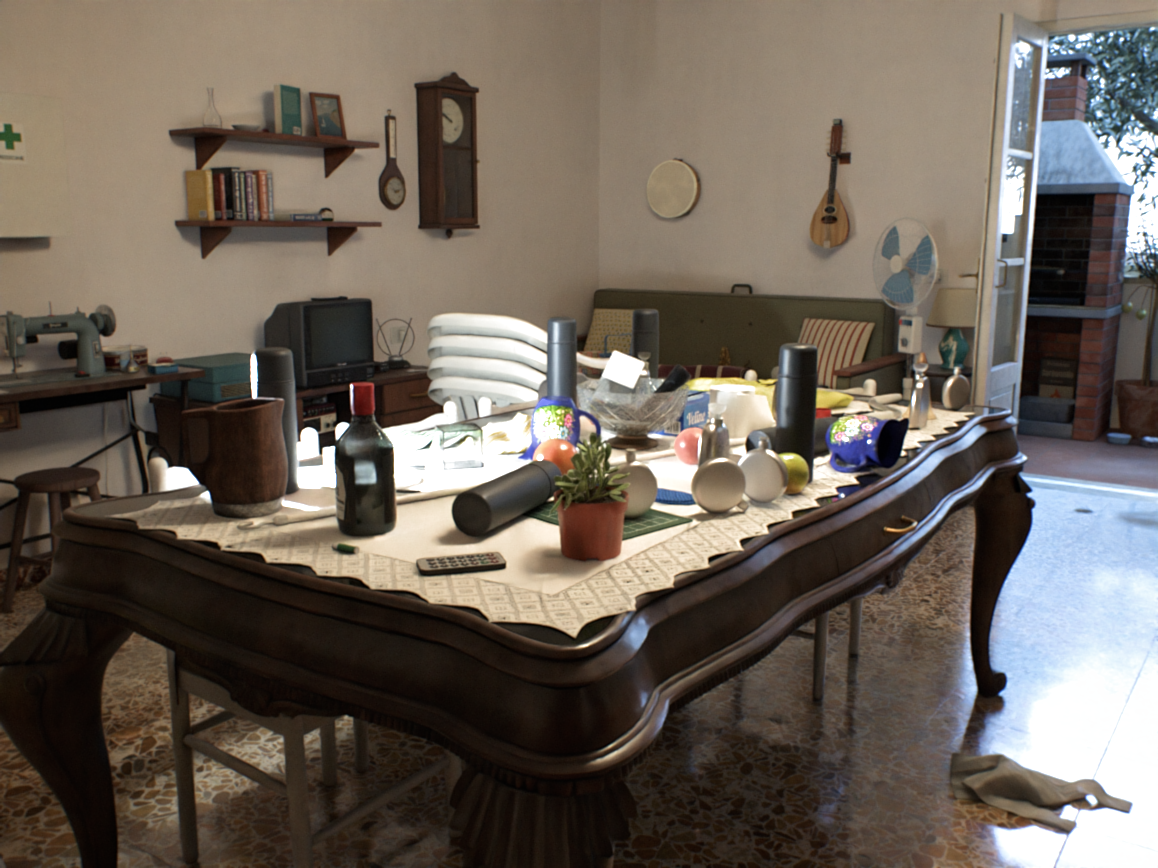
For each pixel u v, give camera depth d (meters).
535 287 6.029
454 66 5.291
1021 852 2.169
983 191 5.177
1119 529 4.509
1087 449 6.148
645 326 2.695
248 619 1.446
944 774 2.479
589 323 6.513
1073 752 2.585
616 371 2.355
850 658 3.149
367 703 1.306
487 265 5.664
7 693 1.677
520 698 1.179
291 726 1.830
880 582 1.894
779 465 1.746
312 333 4.192
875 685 2.962
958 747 2.609
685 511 1.730
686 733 2.679
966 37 5.117
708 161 5.999
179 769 2.083
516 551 1.514
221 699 1.961
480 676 1.227
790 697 2.886
